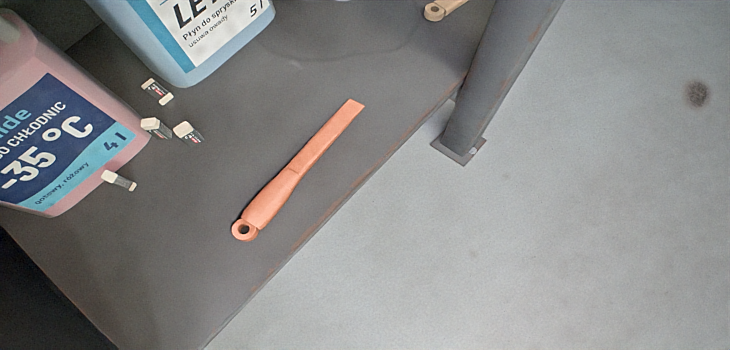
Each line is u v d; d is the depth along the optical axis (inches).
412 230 26.74
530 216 27.12
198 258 17.25
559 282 25.62
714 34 33.10
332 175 18.62
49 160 14.78
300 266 25.86
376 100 19.95
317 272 25.75
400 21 21.69
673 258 26.14
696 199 27.63
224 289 16.83
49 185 15.70
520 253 26.27
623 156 28.72
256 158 18.87
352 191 18.59
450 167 28.24
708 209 27.37
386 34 21.36
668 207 27.40
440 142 28.60
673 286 25.48
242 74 20.44
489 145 28.84
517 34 14.91
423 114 19.72
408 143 28.81
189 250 17.36
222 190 18.32
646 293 25.33
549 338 24.40
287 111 19.71
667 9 33.93
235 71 20.51
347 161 18.86
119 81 20.33
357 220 26.93
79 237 17.44
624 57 31.83
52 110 13.31
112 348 23.76
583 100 30.28
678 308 24.97
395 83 20.30
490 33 15.82
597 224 26.95
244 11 19.02
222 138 19.20
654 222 27.02
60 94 13.15
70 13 23.23
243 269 17.13
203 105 19.82
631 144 29.07
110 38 21.34
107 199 18.09
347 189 18.41
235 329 24.42
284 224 17.83
